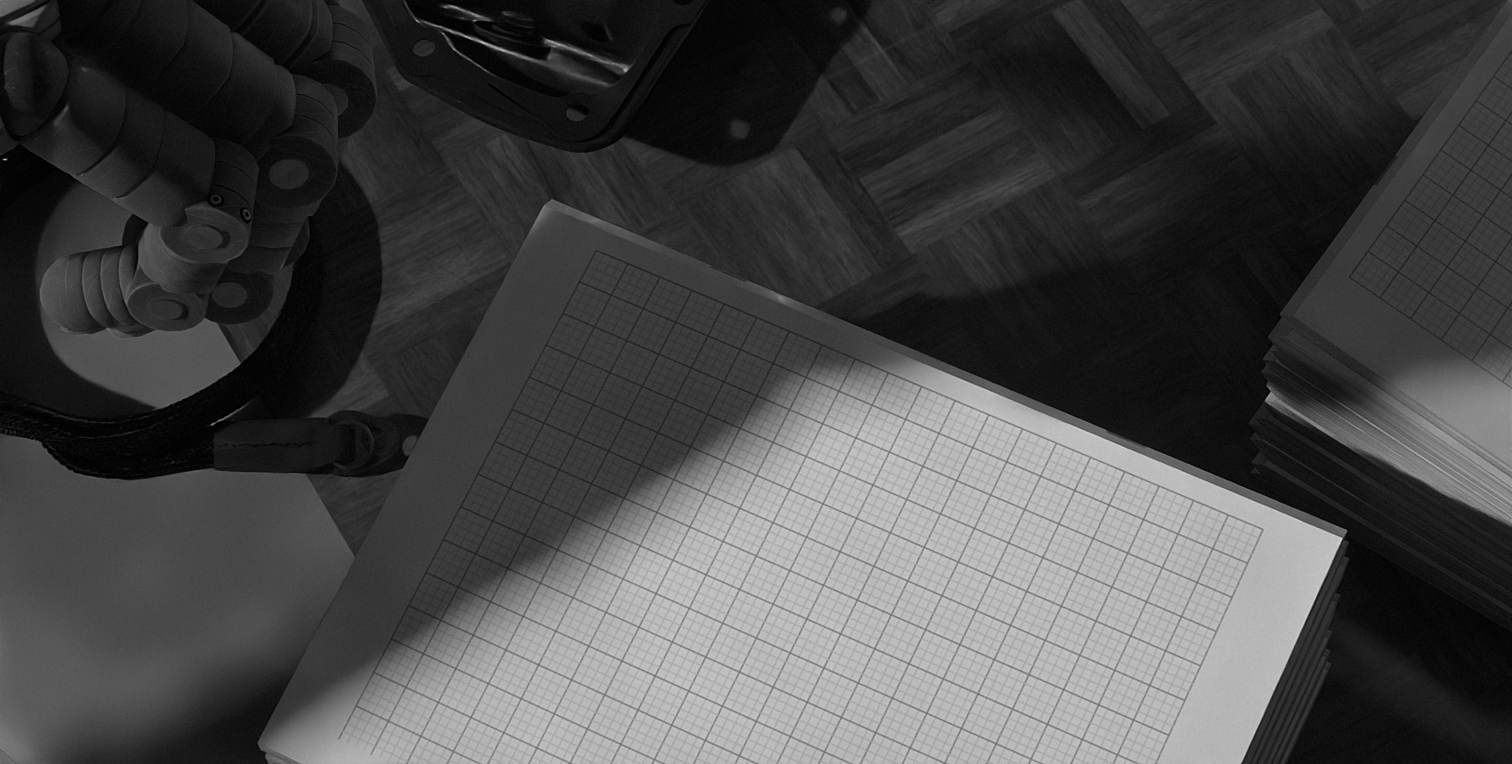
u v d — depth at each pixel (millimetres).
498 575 930
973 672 909
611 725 912
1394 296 953
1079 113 1099
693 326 950
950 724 905
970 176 1088
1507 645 1007
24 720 1003
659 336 950
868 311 1065
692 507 932
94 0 725
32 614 1019
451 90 1071
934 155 1092
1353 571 1020
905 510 926
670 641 919
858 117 1099
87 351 1063
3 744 999
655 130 1098
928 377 939
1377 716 997
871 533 925
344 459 1034
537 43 1095
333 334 1064
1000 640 911
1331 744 993
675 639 919
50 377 1059
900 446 933
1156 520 919
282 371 1052
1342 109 1099
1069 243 1076
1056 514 922
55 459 1035
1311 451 997
